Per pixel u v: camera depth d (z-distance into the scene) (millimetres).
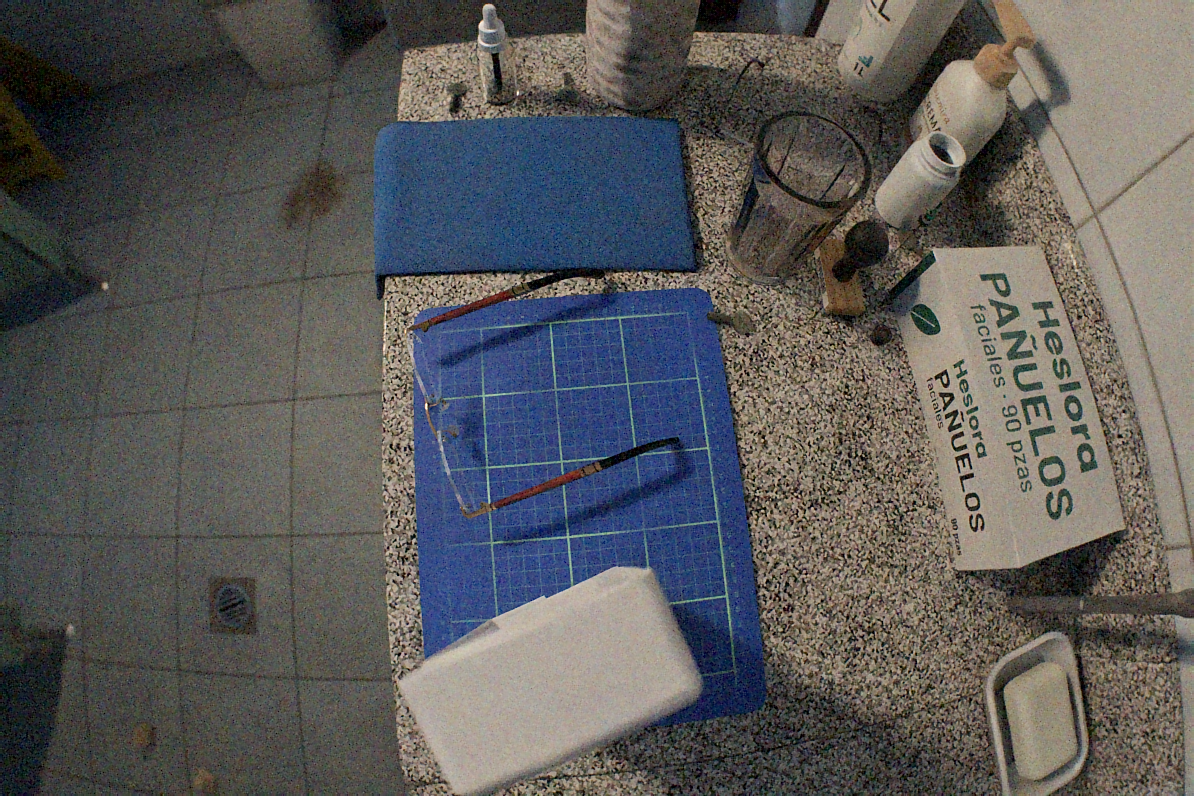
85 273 1250
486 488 385
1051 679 313
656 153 466
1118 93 295
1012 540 311
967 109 375
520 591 366
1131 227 310
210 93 1542
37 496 1152
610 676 179
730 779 331
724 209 458
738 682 349
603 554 374
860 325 430
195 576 1119
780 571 374
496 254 436
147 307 1314
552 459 392
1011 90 406
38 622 1055
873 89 485
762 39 525
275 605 1110
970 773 326
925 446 401
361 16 1595
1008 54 337
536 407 403
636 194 454
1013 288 364
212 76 1567
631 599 187
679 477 390
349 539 1159
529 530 378
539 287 404
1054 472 323
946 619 362
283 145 1468
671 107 491
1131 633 298
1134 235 309
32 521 1131
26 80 1337
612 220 446
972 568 353
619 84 446
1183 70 237
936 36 413
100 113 1538
